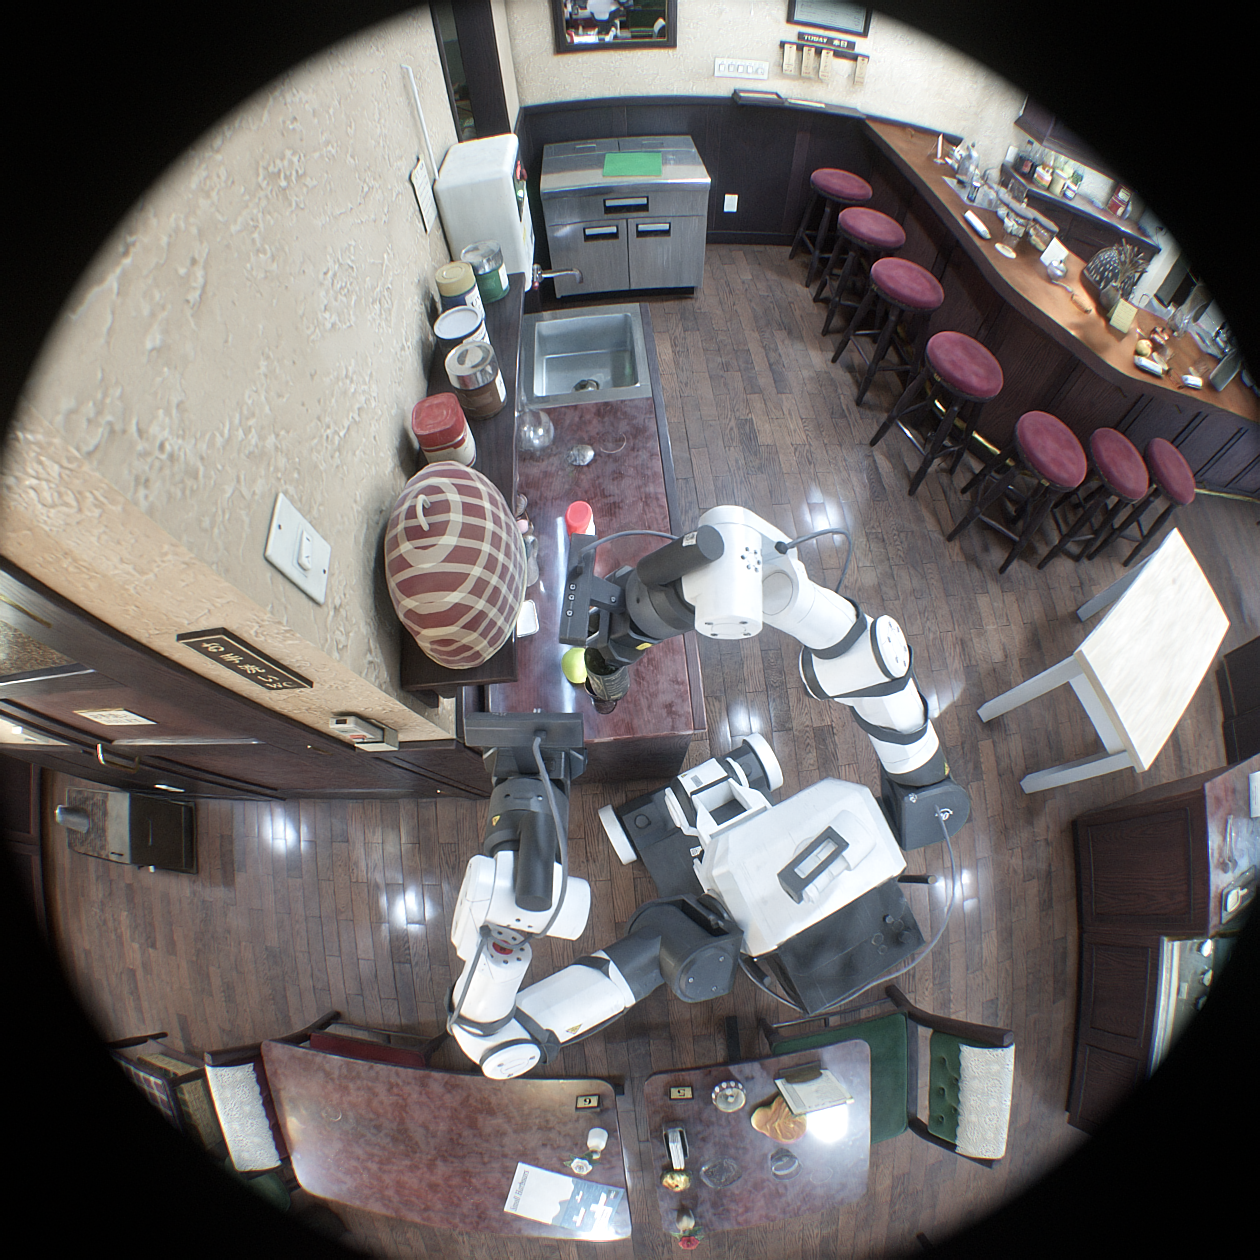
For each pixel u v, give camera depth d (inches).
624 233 92.81
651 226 91.43
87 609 15.91
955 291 80.99
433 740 41.52
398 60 23.32
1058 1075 61.22
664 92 78.50
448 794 72.35
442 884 76.83
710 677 85.79
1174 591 57.32
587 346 69.88
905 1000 61.81
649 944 28.85
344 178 21.32
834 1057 46.85
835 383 103.39
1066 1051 62.70
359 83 19.37
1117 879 61.04
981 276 72.19
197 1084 54.98
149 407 11.51
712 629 23.28
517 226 41.28
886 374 104.54
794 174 98.06
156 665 21.13
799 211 108.38
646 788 81.00
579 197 83.84
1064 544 82.44
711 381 103.34
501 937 23.42
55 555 12.10
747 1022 69.93
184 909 73.49
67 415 8.13
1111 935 59.80
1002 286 62.11
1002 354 76.45
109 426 9.89
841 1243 53.72
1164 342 57.78
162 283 10.70
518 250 43.67
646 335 63.66
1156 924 50.08
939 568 90.78
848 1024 58.61
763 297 111.69
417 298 35.60
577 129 85.99
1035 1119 58.57
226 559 16.24
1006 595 89.12
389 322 30.73
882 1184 58.02
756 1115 44.24
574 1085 46.69
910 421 100.64
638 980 27.64
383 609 30.41
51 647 18.21
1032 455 67.03
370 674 28.03
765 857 30.52
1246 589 89.24
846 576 90.45
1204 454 82.43
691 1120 45.13
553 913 20.39
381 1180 41.10
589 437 58.85
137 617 17.43
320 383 22.70
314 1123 43.22
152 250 9.69
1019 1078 62.33
